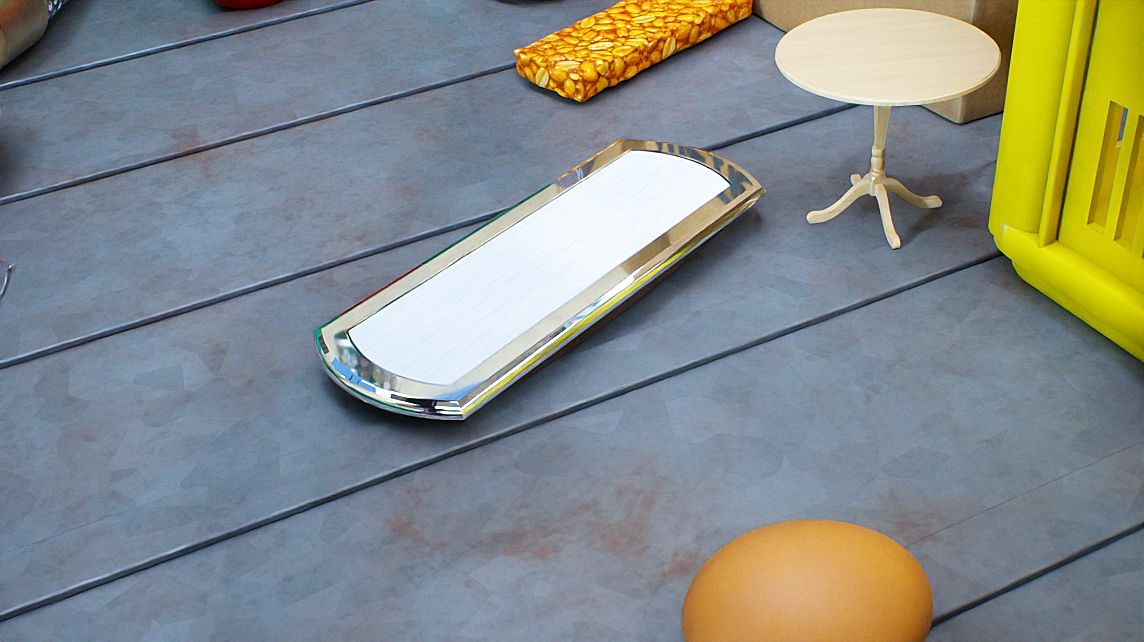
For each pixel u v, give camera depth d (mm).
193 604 344
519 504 366
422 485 376
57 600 349
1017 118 401
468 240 451
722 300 440
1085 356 401
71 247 500
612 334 429
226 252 489
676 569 342
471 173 525
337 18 669
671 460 376
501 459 382
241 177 536
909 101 405
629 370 407
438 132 556
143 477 387
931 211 476
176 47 652
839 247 461
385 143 551
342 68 617
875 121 450
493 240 451
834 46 440
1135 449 362
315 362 428
